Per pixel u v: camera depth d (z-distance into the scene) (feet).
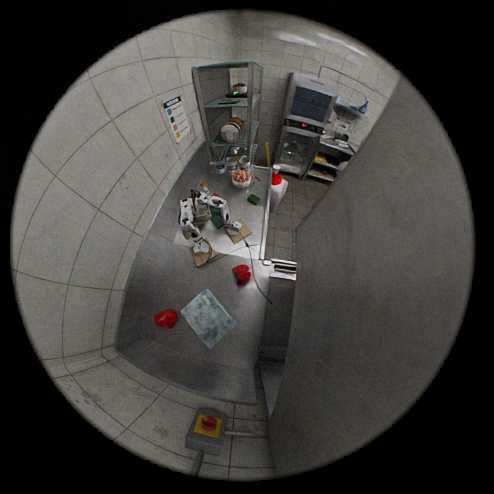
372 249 0.352
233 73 2.900
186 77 1.312
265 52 2.073
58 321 0.418
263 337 2.045
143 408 0.510
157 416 0.494
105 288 1.153
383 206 0.307
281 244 5.721
